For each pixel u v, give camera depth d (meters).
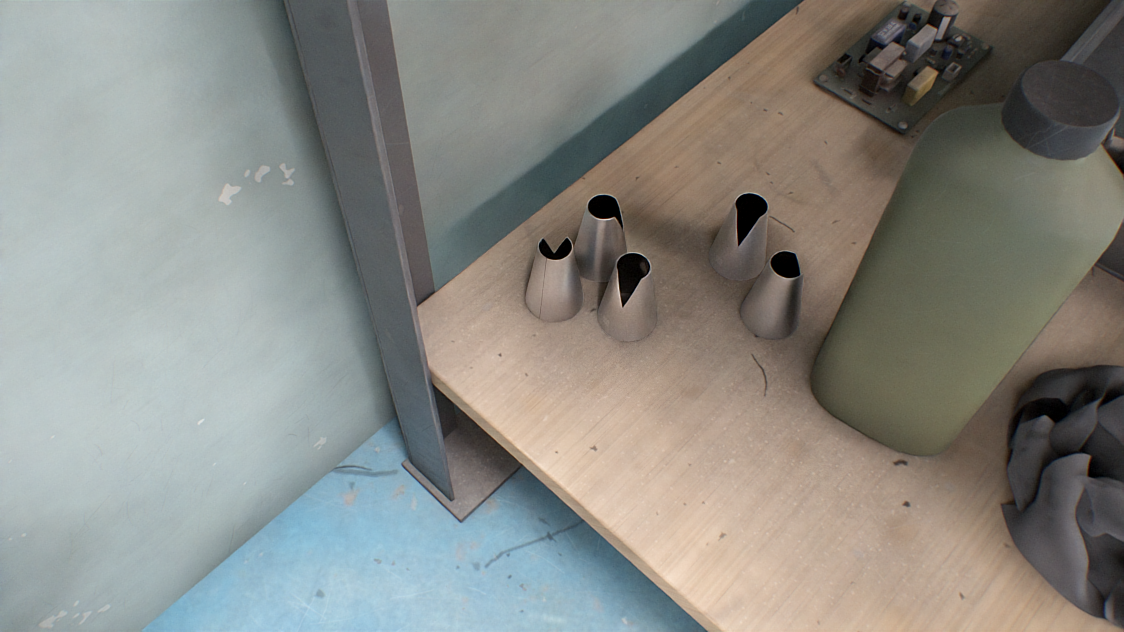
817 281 0.585
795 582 0.482
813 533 0.496
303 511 0.697
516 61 0.578
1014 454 0.510
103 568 0.572
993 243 0.380
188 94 0.411
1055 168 0.357
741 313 0.569
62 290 0.423
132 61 0.381
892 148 0.647
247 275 0.511
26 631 0.553
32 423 0.458
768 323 0.552
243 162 0.459
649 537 0.494
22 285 0.406
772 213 0.614
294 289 0.549
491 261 0.590
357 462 0.719
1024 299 0.395
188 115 0.418
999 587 0.482
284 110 0.459
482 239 0.677
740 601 0.476
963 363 0.442
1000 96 0.676
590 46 0.630
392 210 0.423
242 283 0.512
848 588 0.481
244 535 0.676
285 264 0.529
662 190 0.623
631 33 0.660
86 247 0.419
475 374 0.546
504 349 0.555
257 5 0.410
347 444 0.709
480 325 0.564
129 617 0.627
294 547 0.682
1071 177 0.358
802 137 0.651
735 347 0.558
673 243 0.600
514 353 0.554
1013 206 0.367
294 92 0.457
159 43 0.385
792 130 0.655
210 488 0.607
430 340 0.558
